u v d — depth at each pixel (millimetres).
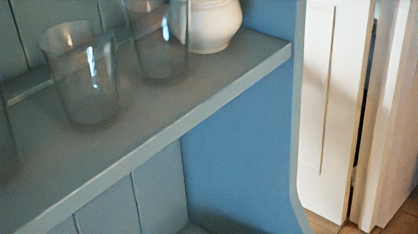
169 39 552
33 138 426
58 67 518
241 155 679
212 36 496
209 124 692
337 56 1616
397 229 1959
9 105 466
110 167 392
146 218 760
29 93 477
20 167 397
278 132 611
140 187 723
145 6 608
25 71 517
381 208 1923
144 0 604
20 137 428
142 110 449
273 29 540
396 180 1858
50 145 417
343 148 1785
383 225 1958
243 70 492
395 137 1728
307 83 1750
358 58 1569
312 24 1620
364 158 1807
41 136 428
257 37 544
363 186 1874
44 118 448
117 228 717
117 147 410
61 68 516
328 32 1590
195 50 521
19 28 496
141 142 413
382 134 1688
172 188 783
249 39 541
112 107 455
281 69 560
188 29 495
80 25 548
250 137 649
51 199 367
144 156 417
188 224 851
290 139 604
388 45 1518
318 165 1900
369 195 1855
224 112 659
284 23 527
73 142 419
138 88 478
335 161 1839
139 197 729
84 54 537
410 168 1951
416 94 1662
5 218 355
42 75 508
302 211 674
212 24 491
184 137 747
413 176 2035
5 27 484
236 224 768
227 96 477
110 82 489
